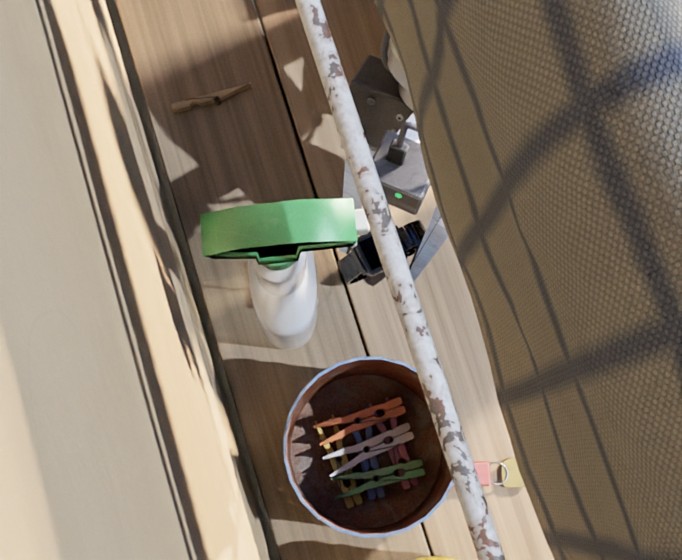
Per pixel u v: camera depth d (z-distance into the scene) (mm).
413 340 348
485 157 404
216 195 966
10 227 305
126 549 329
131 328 492
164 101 982
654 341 310
